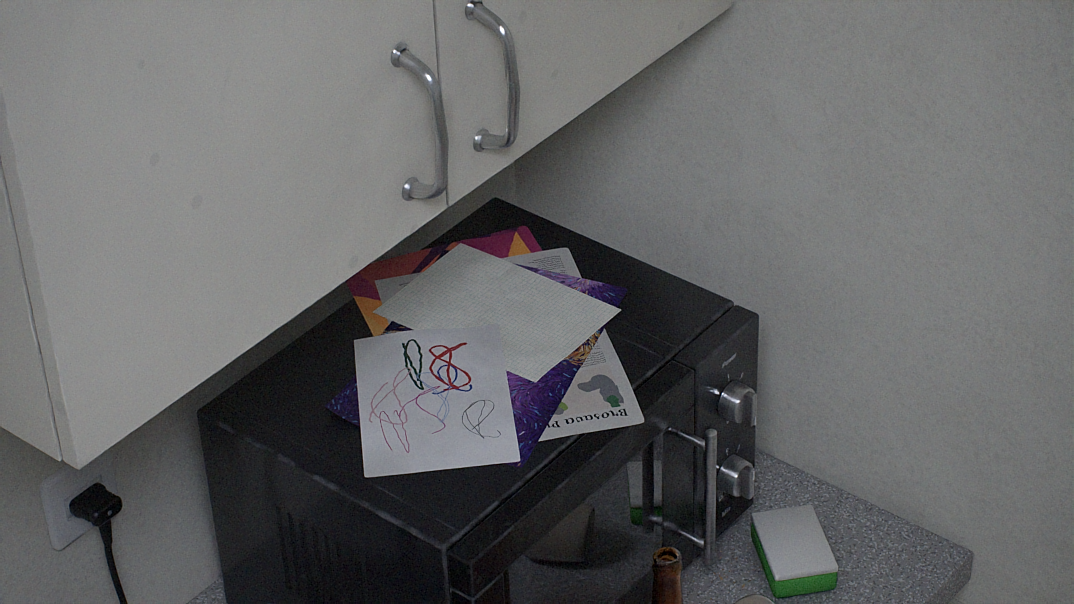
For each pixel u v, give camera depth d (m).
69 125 1.567
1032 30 2.046
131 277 1.672
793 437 2.520
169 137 1.651
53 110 1.550
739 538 2.429
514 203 2.631
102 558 2.268
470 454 2.133
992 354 2.267
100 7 1.551
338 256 1.863
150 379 1.730
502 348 2.254
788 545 2.366
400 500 2.088
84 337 1.655
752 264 2.428
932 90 2.154
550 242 2.407
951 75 2.131
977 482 2.368
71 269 1.619
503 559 2.062
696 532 2.362
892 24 2.147
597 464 2.139
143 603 2.346
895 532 2.428
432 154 1.916
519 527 2.065
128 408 1.722
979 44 2.092
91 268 1.635
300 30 1.725
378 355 2.259
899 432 2.407
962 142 2.161
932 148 2.188
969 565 2.407
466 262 2.379
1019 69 2.077
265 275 1.796
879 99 2.202
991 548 2.402
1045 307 2.193
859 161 2.257
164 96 1.632
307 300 1.851
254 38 1.687
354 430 2.170
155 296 1.701
